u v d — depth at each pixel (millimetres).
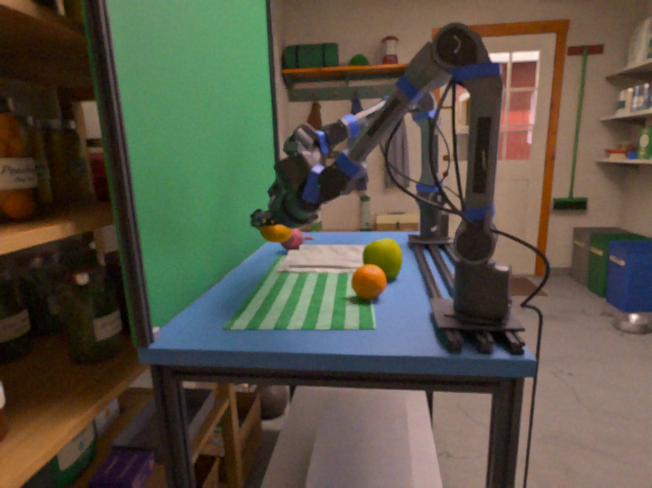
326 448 1134
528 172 3549
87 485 871
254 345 640
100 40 540
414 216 3446
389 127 662
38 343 841
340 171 690
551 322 2740
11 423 585
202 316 762
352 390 1615
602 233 3276
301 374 641
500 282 624
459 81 609
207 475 1215
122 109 576
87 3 531
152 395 1194
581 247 3419
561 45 3283
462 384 607
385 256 901
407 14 3374
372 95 3535
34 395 654
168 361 643
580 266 3449
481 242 611
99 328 730
